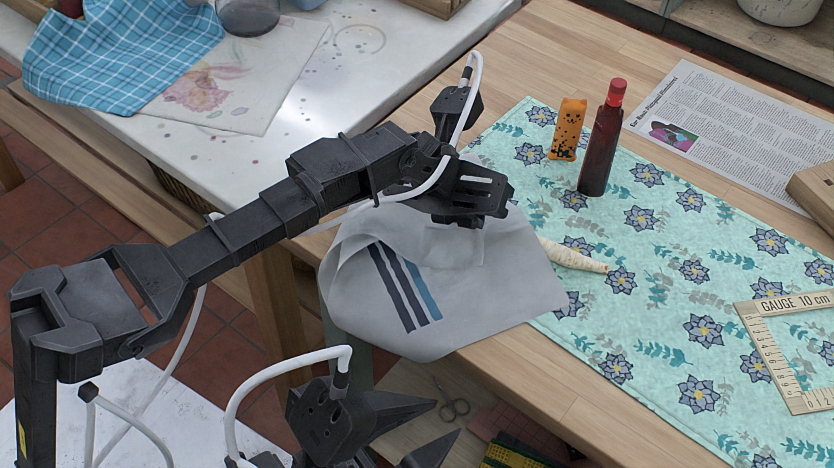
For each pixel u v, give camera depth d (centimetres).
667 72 119.7
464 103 80.2
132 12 125.1
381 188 72.4
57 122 193.7
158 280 62.2
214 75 120.4
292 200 67.7
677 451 79.2
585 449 81.2
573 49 123.1
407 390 152.1
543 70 119.5
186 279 62.7
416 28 129.5
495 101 114.5
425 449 57.8
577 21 128.1
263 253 118.8
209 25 127.6
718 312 90.3
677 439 80.1
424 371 154.9
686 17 253.6
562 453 142.9
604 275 93.5
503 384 84.2
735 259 95.5
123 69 120.2
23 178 215.3
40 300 59.6
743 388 83.8
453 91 82.9
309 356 45.9
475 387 152.8
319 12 132.0
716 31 248.8
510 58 121.3
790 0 241.8
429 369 155.3
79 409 98.4
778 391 83.6
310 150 71.4
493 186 78.9
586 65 120.5
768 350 86.4
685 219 99.6
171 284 61.9
